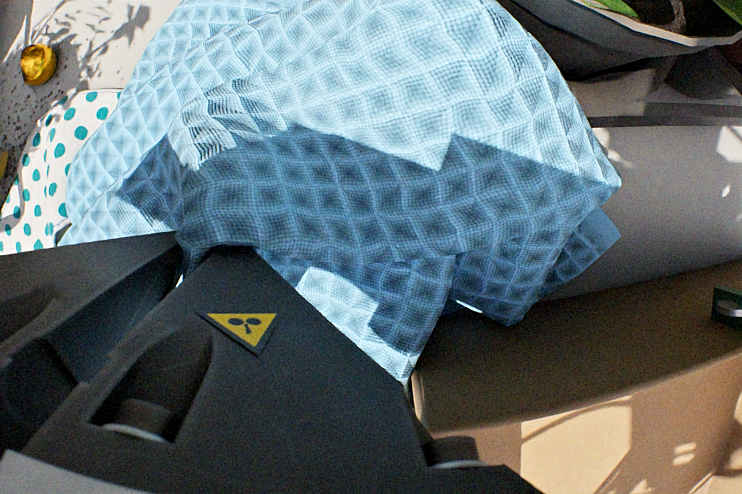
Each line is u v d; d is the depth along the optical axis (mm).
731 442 156
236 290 51
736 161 134
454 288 117
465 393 85
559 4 51
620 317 111
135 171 86
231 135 73
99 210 85
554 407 72
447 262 94
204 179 66
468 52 58
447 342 119
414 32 57
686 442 158
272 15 84
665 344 85
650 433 156
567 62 81
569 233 97
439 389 89
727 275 124
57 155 121
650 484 164
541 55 62
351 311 105
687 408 153
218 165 68
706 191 137
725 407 155
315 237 78
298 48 84
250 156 73
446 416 76
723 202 138
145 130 96
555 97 66
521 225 79
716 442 160
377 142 76
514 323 117
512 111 65
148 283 54
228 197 67
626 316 111
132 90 117
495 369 95
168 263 63
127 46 124
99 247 52
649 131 133
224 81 88
